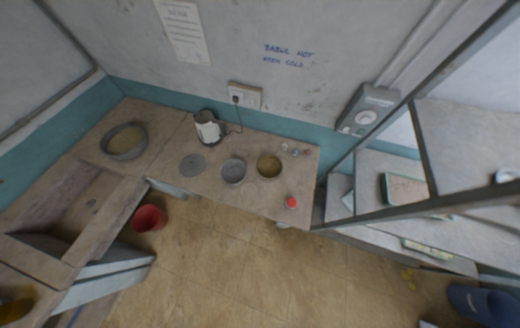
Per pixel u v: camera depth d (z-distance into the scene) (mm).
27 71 836
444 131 534
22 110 855
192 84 996
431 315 1299
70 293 814
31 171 947
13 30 765
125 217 1052
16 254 781
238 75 833
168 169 1016
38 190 941
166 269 1437
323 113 870
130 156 1009
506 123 554
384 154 947
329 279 1411
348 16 512
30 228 923
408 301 1341
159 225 1491
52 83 933
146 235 1573
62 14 853
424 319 1287
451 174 455
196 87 1008
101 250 949
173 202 1735
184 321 1269
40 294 707
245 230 1603
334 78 692
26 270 749
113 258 1083
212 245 1534
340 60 626
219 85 933
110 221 868
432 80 548
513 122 557
